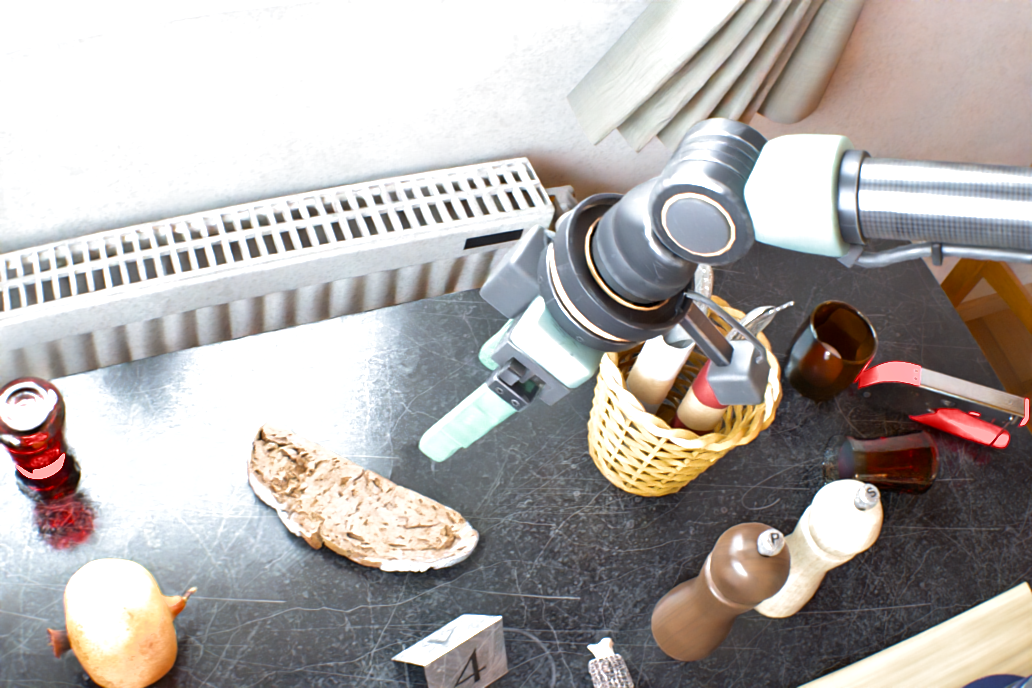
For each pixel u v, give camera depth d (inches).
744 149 15.90
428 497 30.16
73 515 27.38
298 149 37.43
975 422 34.93
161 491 28.44
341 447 30.49
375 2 32.95
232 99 34.03
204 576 27.32
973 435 34.96
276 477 28.90
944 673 29.17
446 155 41.03
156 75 31.69
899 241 40.80
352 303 39.68
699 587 26.46
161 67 31.50
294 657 26.60
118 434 29.11
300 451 29.54
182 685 25.43
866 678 28.65
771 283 37.78
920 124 52.82
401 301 40.97
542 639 28.35
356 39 34.03
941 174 14.02
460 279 41.54
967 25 46.37
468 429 21.42
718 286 37.12
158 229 35.71
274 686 26.01
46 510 27.25
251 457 29.04
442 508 29.37
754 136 16.15
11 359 33.94
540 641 28.31
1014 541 33.44
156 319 35.96
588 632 28.74
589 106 37.89
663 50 35.34
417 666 27.19
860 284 38.82
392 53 35.24
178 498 28.44
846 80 46.80
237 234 36.07
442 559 28.56
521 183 40.18
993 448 35.64
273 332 32.23
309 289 37.87
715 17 33.72
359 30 33.73
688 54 34.73
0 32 25.73
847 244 15.43
